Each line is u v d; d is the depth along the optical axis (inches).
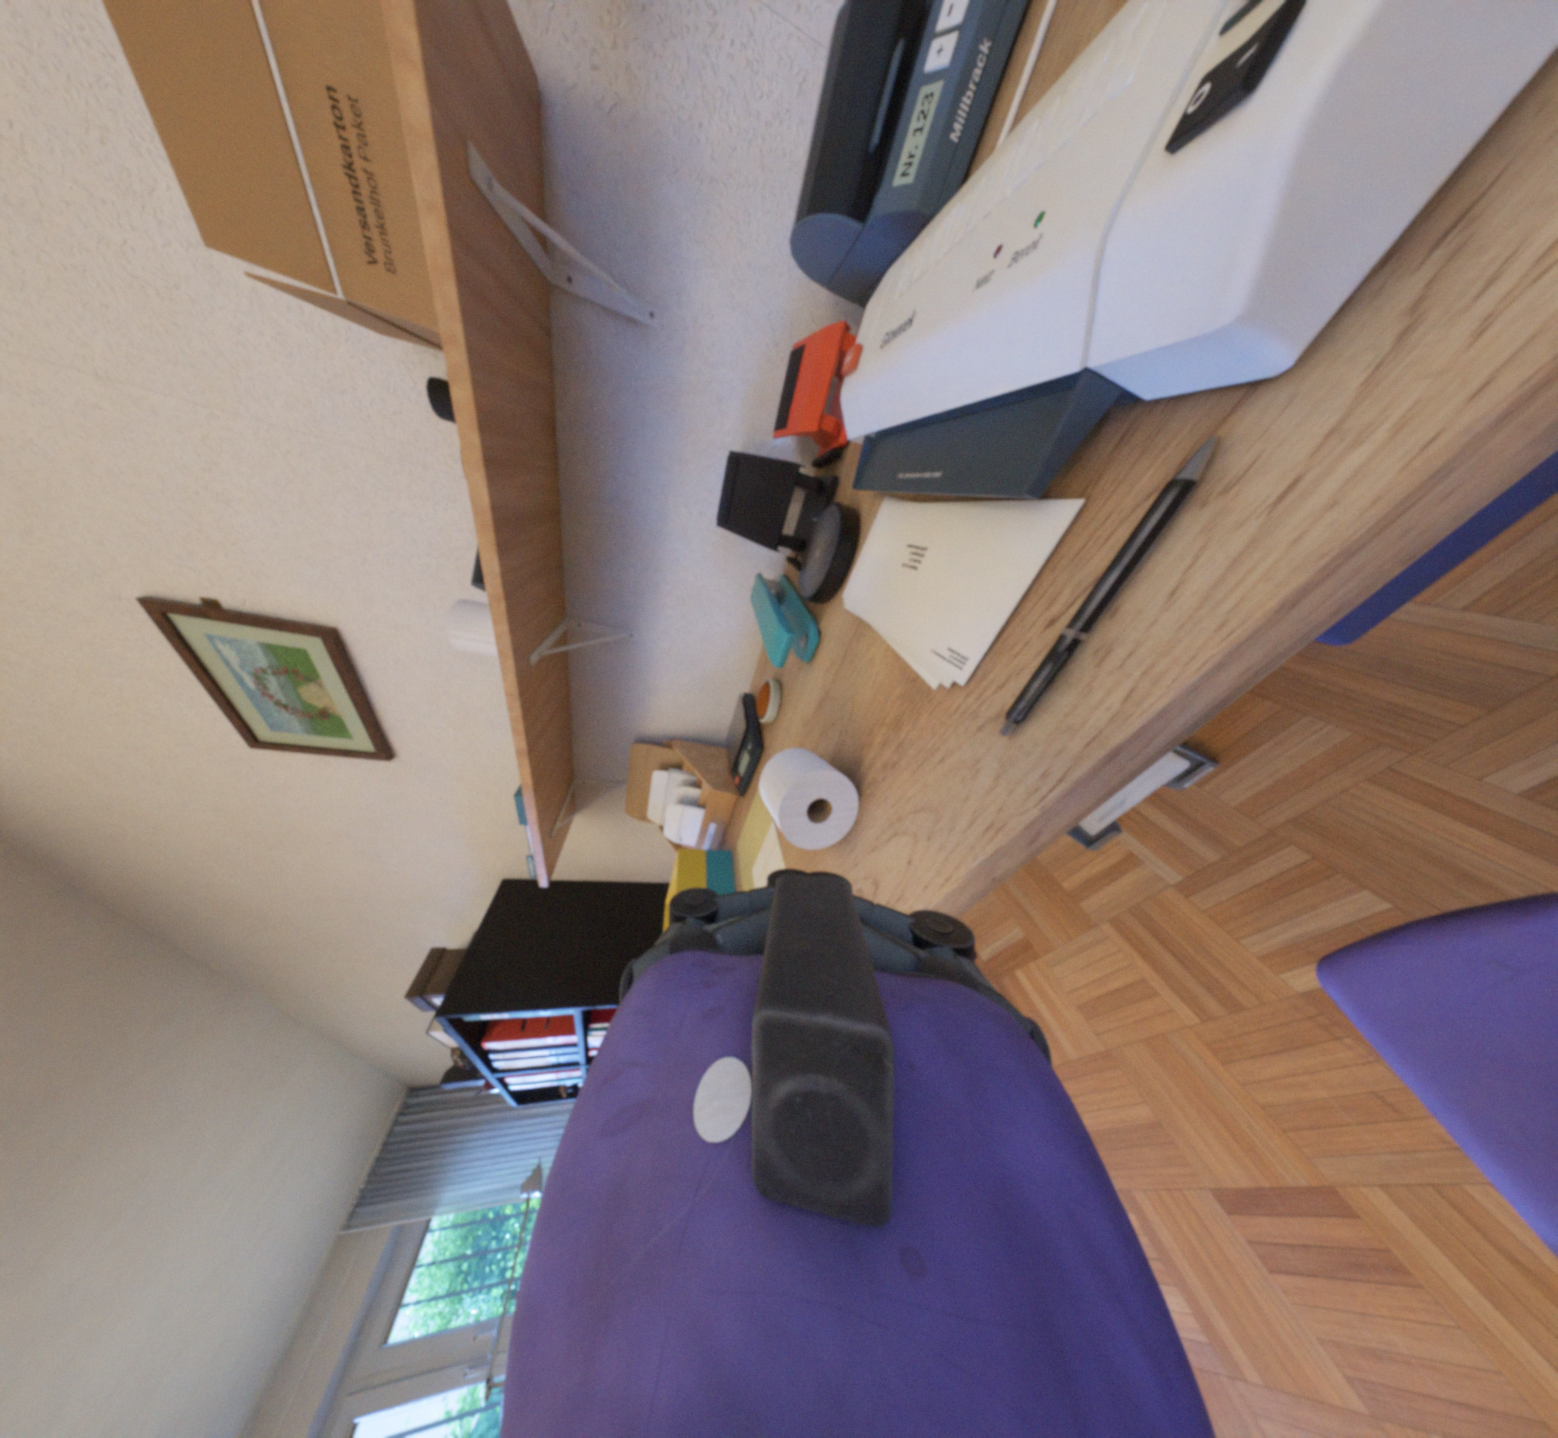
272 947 52.59
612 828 44.94
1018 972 32.24
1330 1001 17.80
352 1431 78.51
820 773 12.23
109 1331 48.37
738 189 16.85
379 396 19.60
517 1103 70.02
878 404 11.69
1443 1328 14.52
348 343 18.32
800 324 19.81
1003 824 7.57
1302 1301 17.43
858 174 12.77
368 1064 91.63
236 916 46.94
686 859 29.24
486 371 13.93
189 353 17.91
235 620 24.91
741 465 21.13
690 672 32.51
